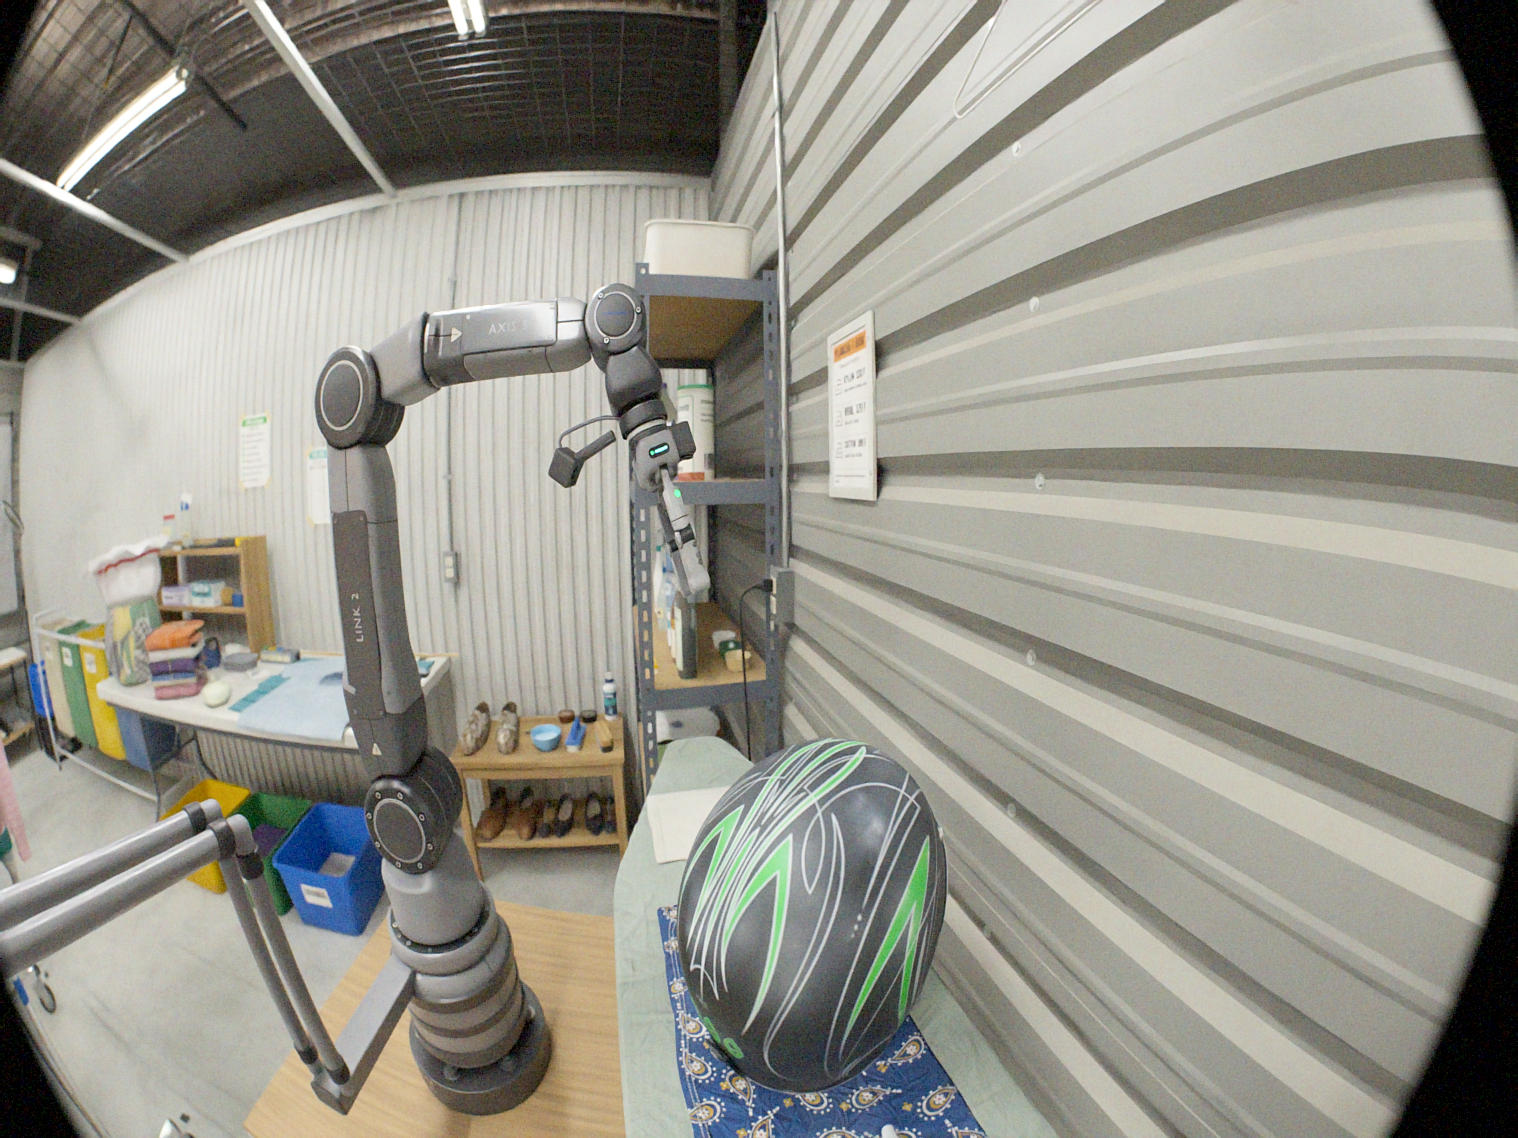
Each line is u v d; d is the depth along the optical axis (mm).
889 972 313
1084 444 376
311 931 1160
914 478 696
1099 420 357
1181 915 235
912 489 697
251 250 1528
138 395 1328
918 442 651
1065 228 367
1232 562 232
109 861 90
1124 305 316
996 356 487
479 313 408
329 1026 402
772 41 1079
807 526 1078
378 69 1693
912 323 649
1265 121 146
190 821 177
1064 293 400
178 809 1086
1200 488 272
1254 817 190
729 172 1709
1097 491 381
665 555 1525
